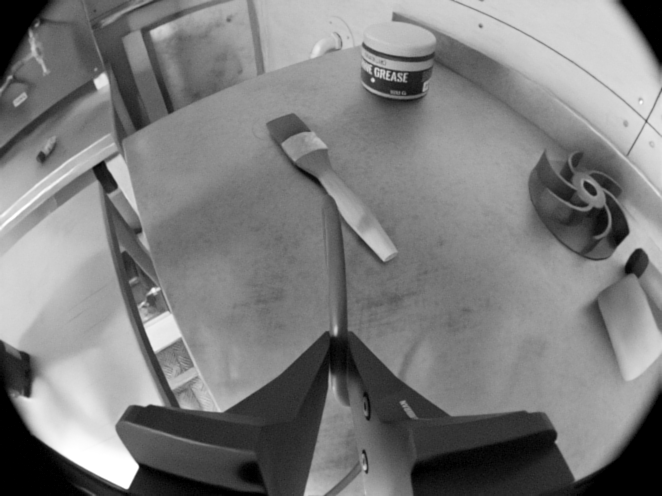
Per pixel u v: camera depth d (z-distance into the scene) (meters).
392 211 0.316
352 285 0.272
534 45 0.348
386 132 0.387
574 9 0.255
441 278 0.274
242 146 0.376
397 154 0.363
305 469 0.076
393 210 0.317
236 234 0.303
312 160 0.337
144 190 0.341
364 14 0.611
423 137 0.382
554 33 0.307
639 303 0.210
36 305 0.248
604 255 0.275
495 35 0.396
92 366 0.219
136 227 1.293
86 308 0.252
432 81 0.466
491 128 0.399
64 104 0.609
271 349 0.241
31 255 0.287
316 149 0.345
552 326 0.240
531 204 0.321
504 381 0.217
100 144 0.452
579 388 0.201
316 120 0.402
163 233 0.305
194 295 0.267
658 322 0.220
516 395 0.208
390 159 0.359
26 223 0.512
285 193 0.331
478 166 0.354
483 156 0.364
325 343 0.107
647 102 0.231
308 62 0.502
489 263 0.281
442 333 0.245
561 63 0.326
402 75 0.390
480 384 0.218
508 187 0.335
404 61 0.373
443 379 0.223
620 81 0.255
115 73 0.804
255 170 0.352
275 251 0.292
